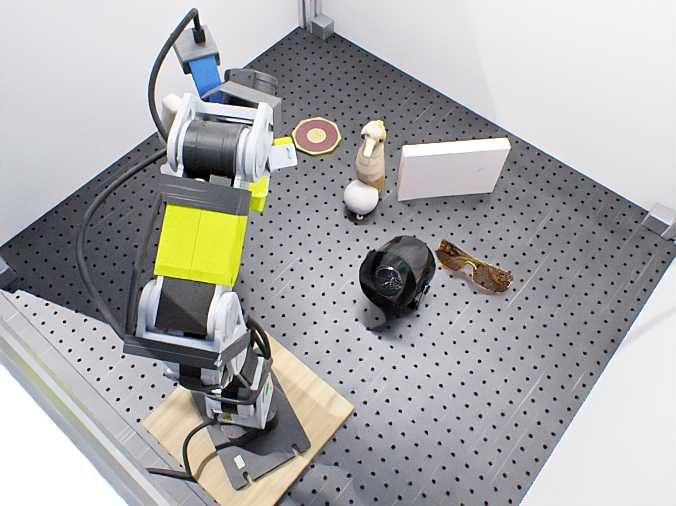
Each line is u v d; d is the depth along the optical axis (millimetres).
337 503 804
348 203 1023
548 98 1042
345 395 883
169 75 1098
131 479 90
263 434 831
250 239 1028
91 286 521
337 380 895
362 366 907
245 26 1186
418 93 1220
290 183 1094
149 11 974
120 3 921
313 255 1012
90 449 84
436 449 842
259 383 696
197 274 489
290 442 826
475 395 896
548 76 1010
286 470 815
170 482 820
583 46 926
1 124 880
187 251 491
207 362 481
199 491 811
